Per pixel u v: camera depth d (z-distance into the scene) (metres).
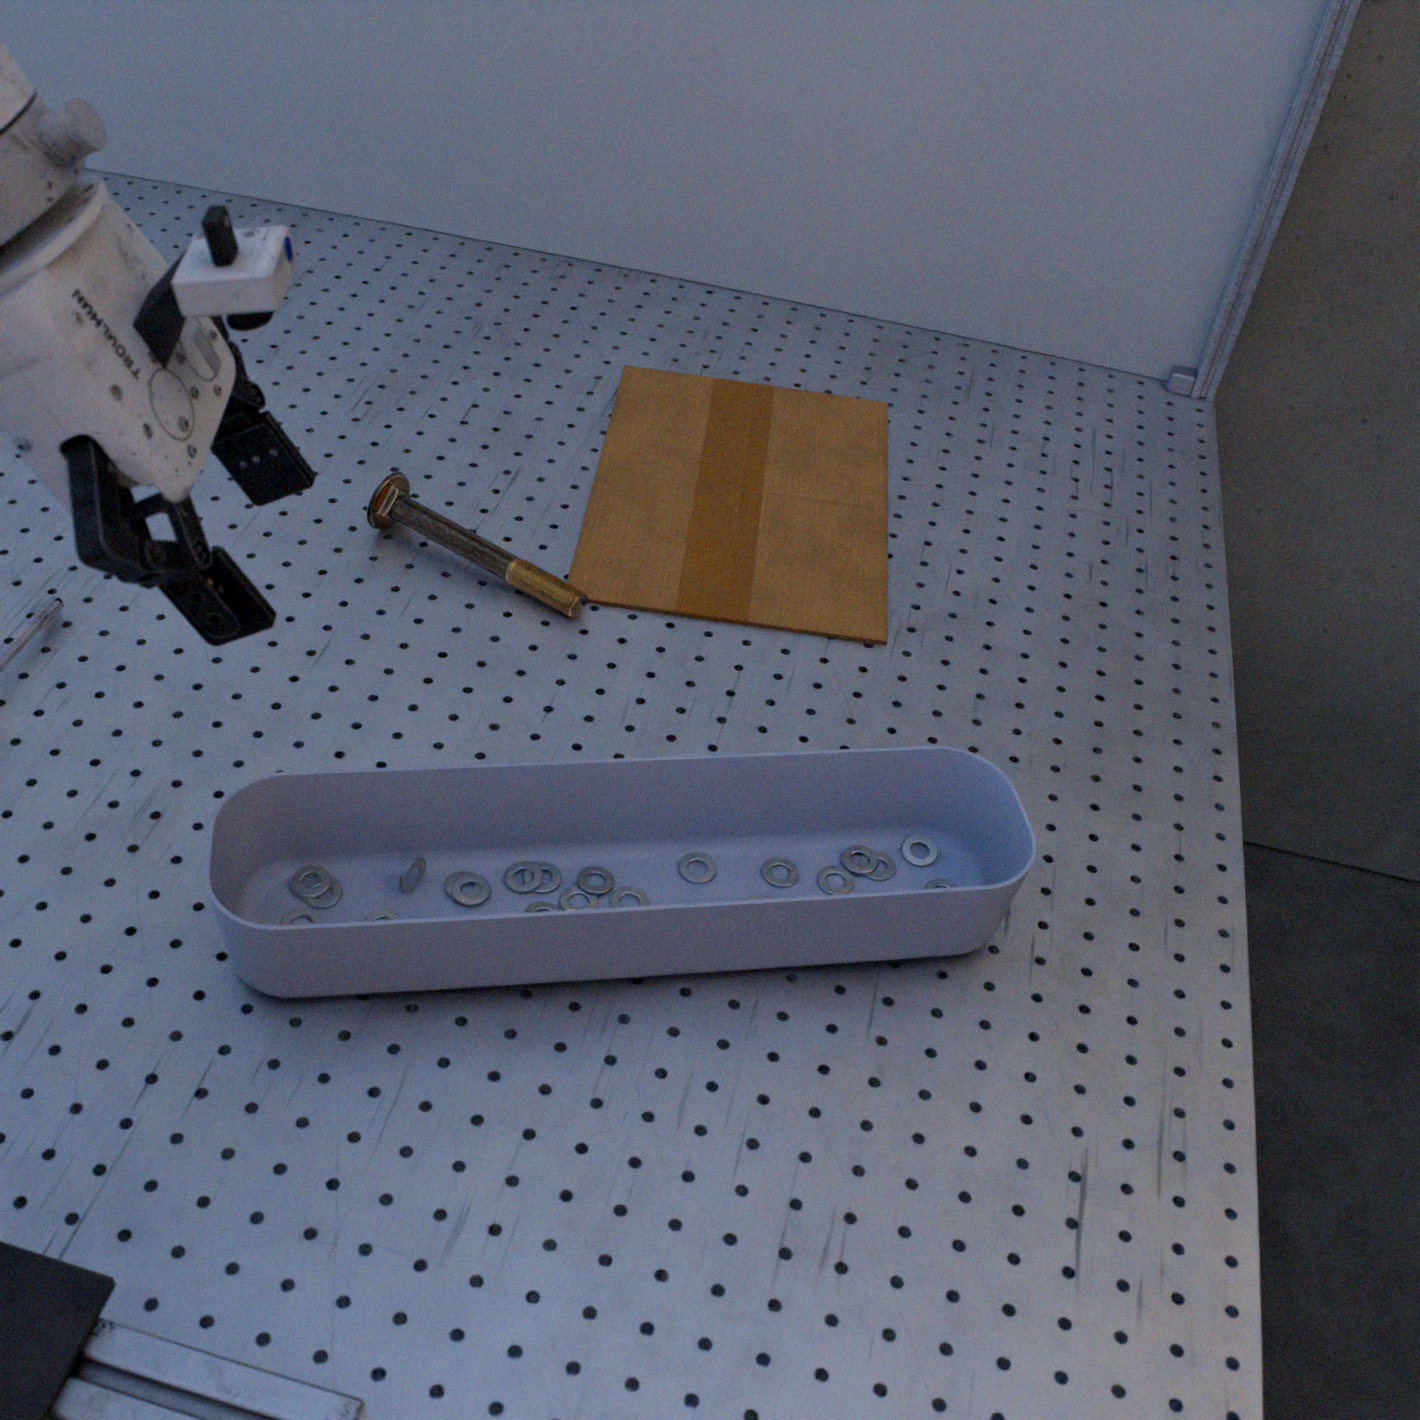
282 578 0.944
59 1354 0.534
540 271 1.277
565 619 0.941
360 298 1.214
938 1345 0.619
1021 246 1.198
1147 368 1.242
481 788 0.755
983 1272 0.646
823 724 0.894
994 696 0.928
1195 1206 0.679
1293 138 1.070
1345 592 1.588
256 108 1.271
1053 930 0.794
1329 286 1.371
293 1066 0.688
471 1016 0.719
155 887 0.756
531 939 0.695
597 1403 0.588
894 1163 0.682
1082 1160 0.692
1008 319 1.243
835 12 1.108
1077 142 1.131
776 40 1.133
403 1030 0.709
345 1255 0.623
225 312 0.514
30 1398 0.521
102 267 0.514
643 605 0.954
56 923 0.733
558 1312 0.615
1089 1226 0.667
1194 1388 0.614
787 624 0.954
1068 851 0.837
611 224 1.270
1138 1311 0.638
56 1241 0.613
